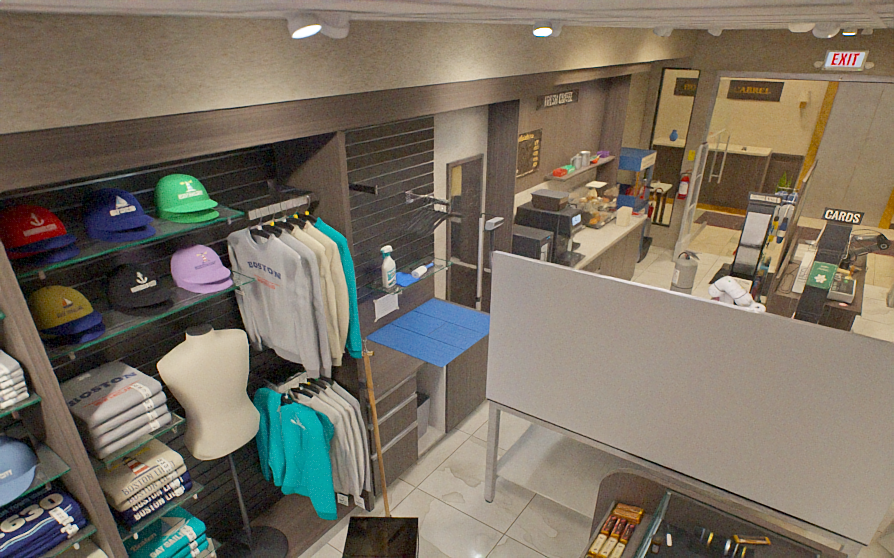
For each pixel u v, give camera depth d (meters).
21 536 1.727
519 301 2.586
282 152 2.463
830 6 1.123
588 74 4.119
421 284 3.827
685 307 2.142
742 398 2.152
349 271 2.351
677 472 2.461
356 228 3.141
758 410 2.134
